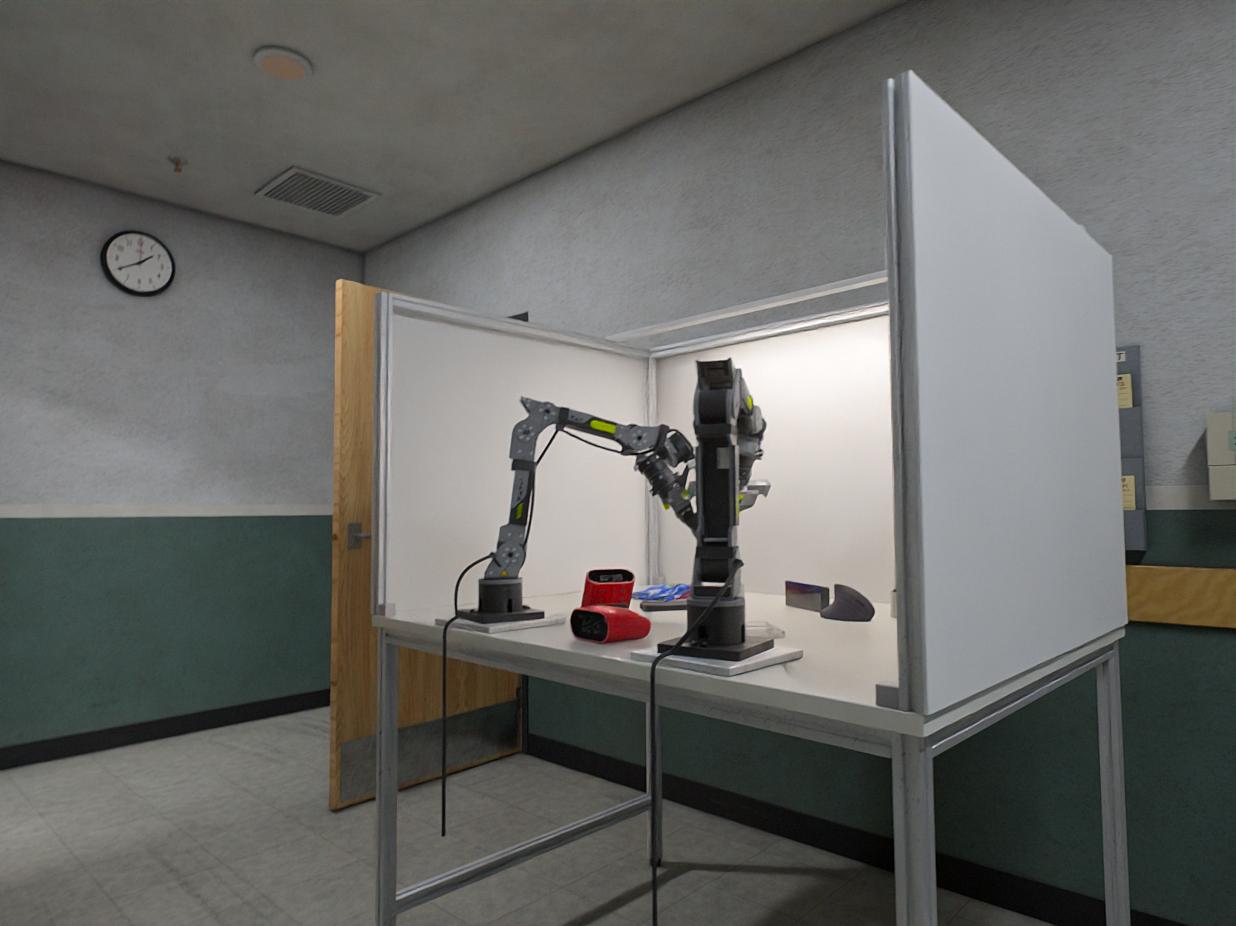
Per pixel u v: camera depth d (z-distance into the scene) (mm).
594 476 2339
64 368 3579
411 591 1883
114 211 3755
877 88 2474
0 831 2703
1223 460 1745
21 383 3459
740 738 2737
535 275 3599
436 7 2430
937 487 928
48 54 2662
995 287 1104
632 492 2454
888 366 1957
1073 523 1330
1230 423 1739
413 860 2453
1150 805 1913
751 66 2766
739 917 2094
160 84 2852
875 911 2120
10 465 3417
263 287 4266
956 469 973
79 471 3604
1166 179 1938
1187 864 1859
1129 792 1944
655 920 1111
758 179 2772
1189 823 1859
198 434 3988
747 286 2787
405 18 2483
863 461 1996
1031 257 1229
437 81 2847
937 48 2346
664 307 3053
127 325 3774
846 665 1172
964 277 1021
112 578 3681
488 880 2315
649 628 1422
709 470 1296
